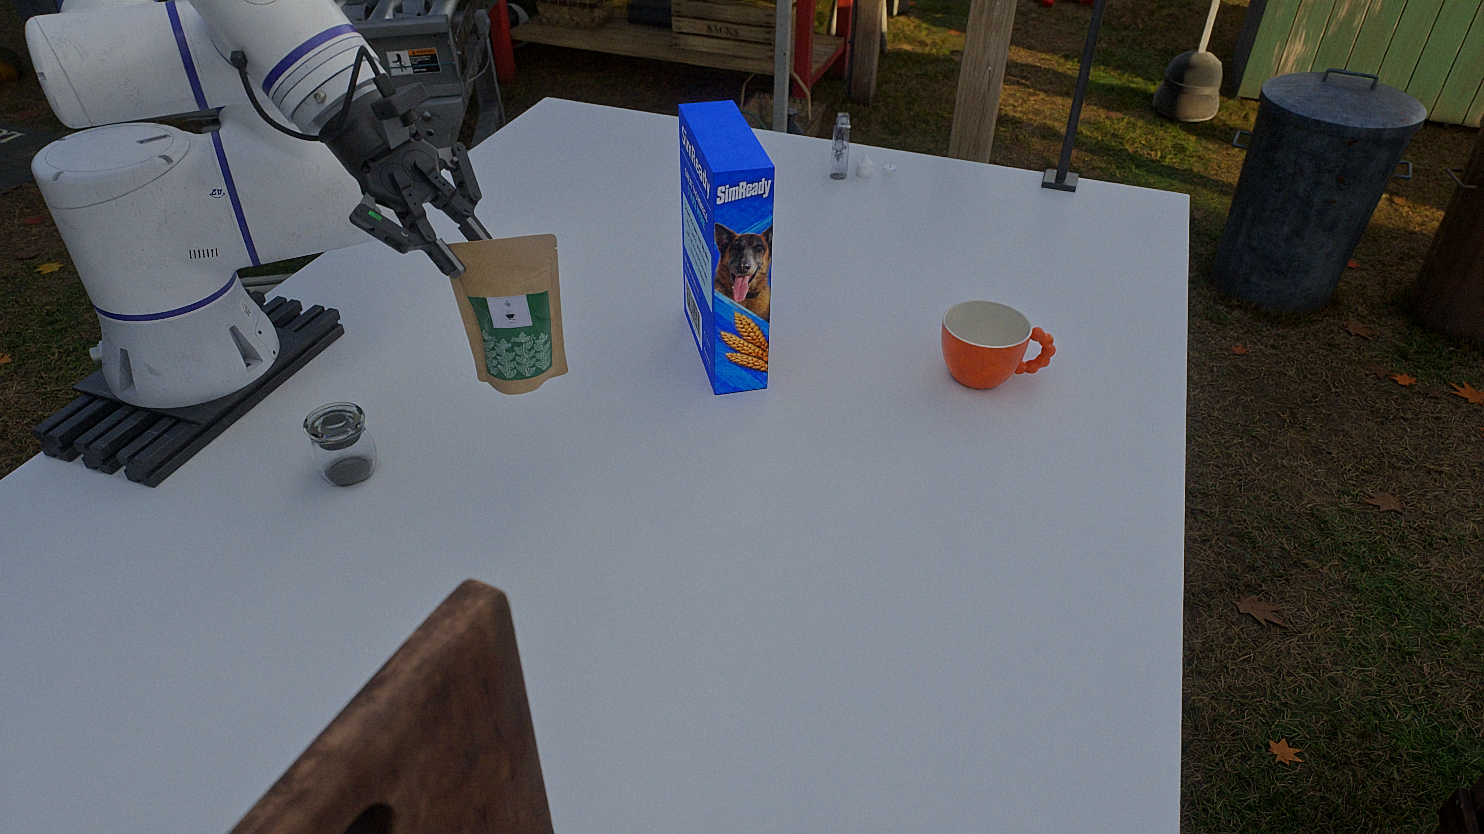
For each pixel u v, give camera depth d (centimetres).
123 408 119.9
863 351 138.4
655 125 200.8
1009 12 189.5
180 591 102.6
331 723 43.5
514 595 102.7
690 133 121.3
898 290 151.4
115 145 109.7
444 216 168.7
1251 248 295.2
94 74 90.0
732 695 93.4
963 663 96.6
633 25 451.0
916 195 177.2
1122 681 95.2
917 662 96.6
